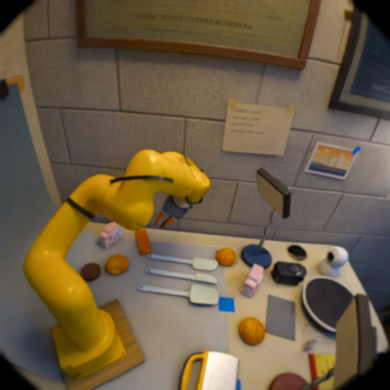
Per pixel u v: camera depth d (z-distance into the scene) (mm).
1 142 508
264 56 534
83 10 485
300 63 535
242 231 907
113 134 696
